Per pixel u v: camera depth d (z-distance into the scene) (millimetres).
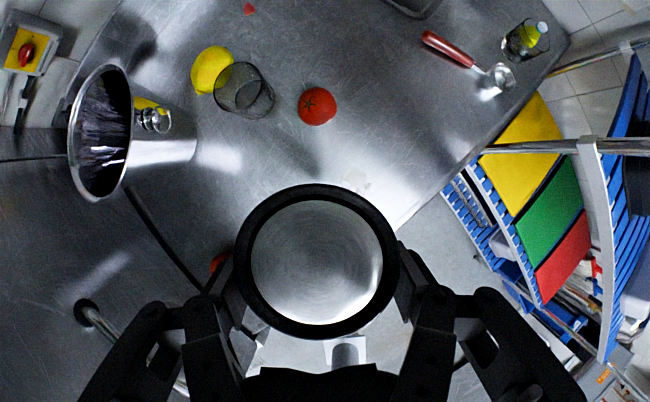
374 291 89
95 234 278
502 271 1174
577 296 894
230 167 395
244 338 437
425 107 367
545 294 636
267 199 83
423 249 1340
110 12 206
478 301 62
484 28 331
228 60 320
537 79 339
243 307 89
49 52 122
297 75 366
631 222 173
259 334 480
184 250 426
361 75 363
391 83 363
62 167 255
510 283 927
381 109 371
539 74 337
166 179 403
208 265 429
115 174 277
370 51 354
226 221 411
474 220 1047
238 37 355
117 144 294
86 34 193
